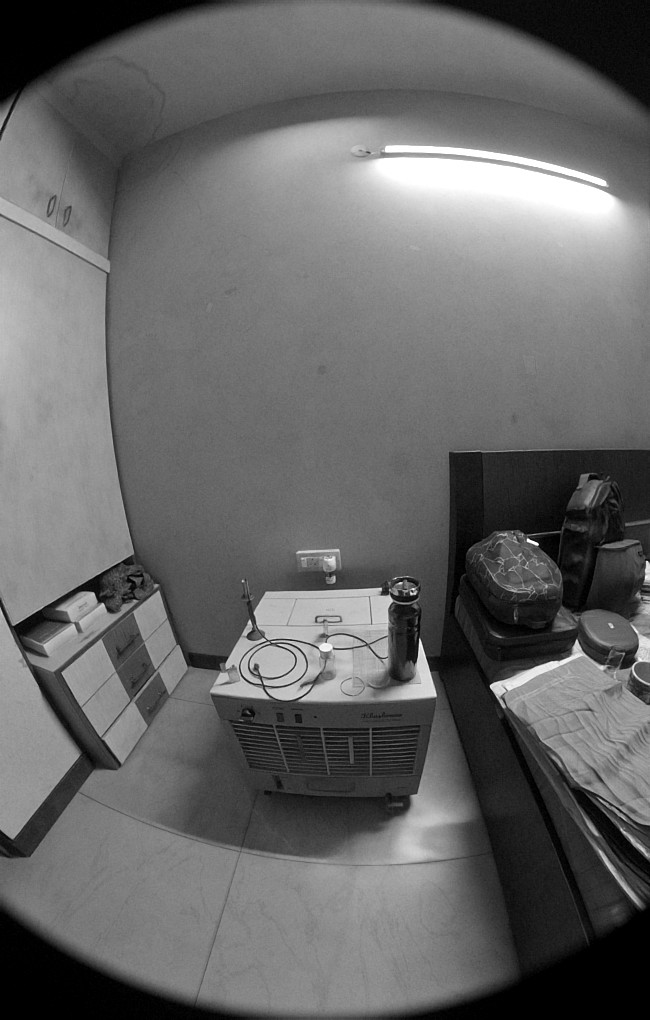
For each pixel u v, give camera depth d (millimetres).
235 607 1301
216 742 958
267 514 1180
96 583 1311
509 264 844
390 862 493
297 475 1132
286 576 1234
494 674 696
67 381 879
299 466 1124
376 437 1069
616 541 766
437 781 729
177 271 981
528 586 654
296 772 669
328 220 883
